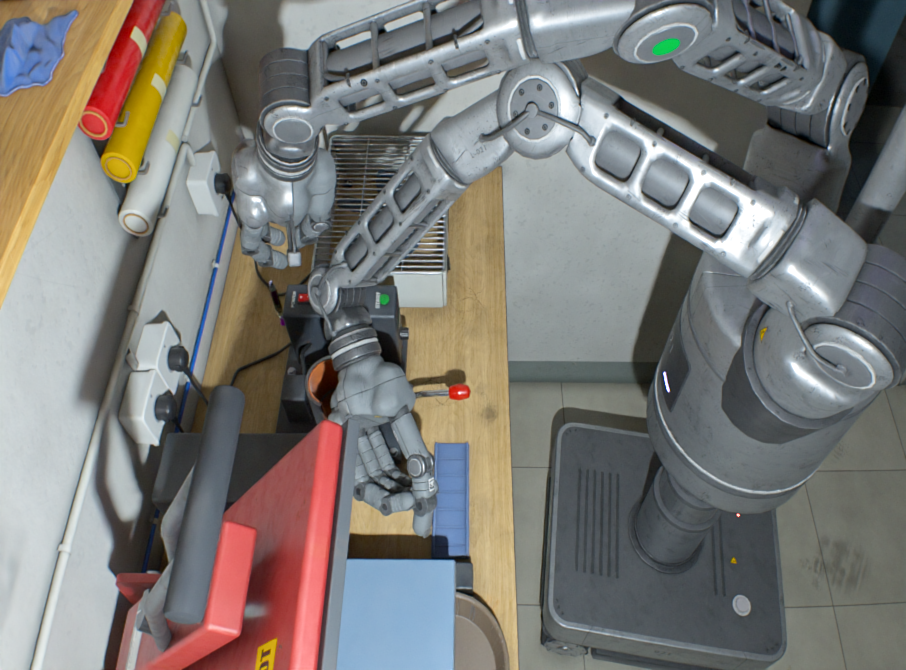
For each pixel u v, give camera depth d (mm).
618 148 841
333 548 669
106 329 1019
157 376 1097
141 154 997
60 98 584
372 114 805
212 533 520
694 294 1141
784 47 866
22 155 548
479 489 1262
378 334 1299
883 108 3172
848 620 2008
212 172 1331
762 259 809
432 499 1062
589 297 2077
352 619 1019
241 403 581
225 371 1400
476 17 723
